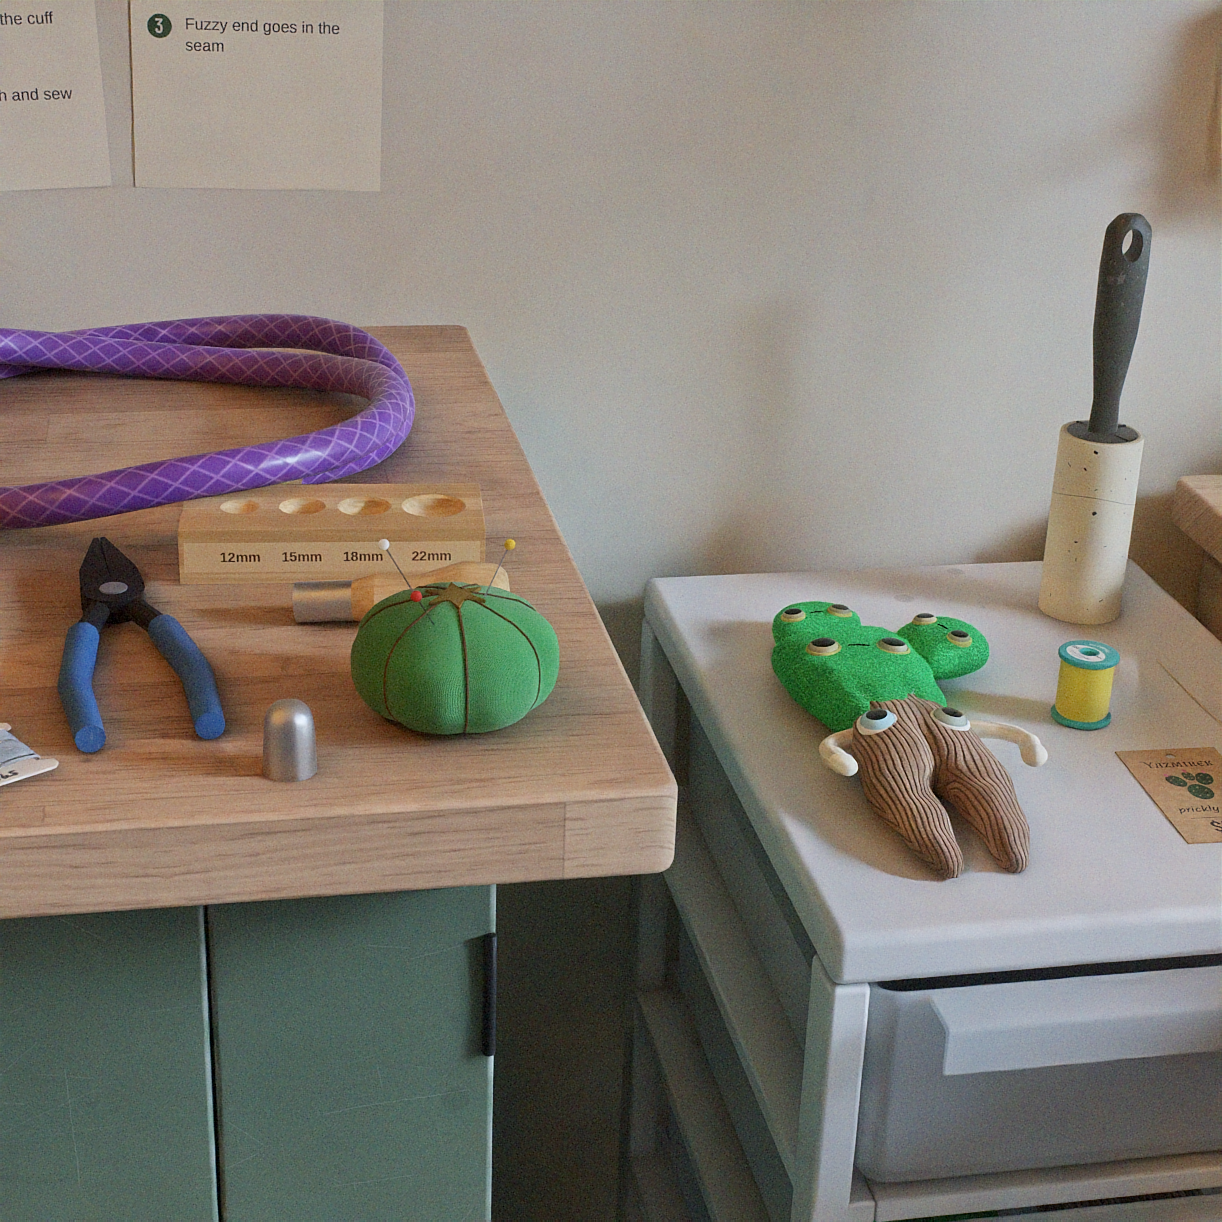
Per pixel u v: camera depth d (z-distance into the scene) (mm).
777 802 983
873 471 1259
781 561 1271
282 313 1154
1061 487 1164
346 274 1152
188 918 721
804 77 1157
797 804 982
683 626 1162
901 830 941
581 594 818
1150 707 1089
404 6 1102
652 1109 1342
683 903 1163
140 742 694
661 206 1170
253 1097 754
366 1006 748
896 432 1252
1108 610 1183
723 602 1194
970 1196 947
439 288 1165
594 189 1159
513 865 678
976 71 1174
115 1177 757
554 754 696
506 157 1143
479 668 684
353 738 702
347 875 668
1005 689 1103
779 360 1220
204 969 731
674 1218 1302
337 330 1031
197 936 724
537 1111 1397
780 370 1222
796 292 1205
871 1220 942
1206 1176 970
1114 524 1160
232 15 1086
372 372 959
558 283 1176
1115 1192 963
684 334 1202
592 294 1183
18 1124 740
